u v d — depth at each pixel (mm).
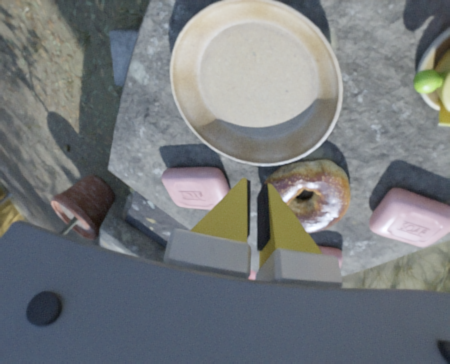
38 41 1124
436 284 1237
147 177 357
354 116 177
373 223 219
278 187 233
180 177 285
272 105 198
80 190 1772
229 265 61
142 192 394
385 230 210
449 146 151
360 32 131
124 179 389
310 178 215
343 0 121
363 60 143
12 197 5451
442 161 162
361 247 282
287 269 64
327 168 206
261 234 83
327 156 215
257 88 193
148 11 175
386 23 119
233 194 86
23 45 1193
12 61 1347
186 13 168
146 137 294
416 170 180
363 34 131
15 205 5855
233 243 66
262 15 143
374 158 194
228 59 183
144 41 199
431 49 112
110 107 1312
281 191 233
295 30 143
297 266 65
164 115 257
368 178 211
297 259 67
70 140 1766
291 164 230
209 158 278
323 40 128
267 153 222
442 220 173
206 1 156
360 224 256
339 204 218
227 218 76
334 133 196
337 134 195
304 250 73
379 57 136
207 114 226
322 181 211
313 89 173
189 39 169
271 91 190
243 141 231
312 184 217
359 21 126
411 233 198
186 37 166
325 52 138
